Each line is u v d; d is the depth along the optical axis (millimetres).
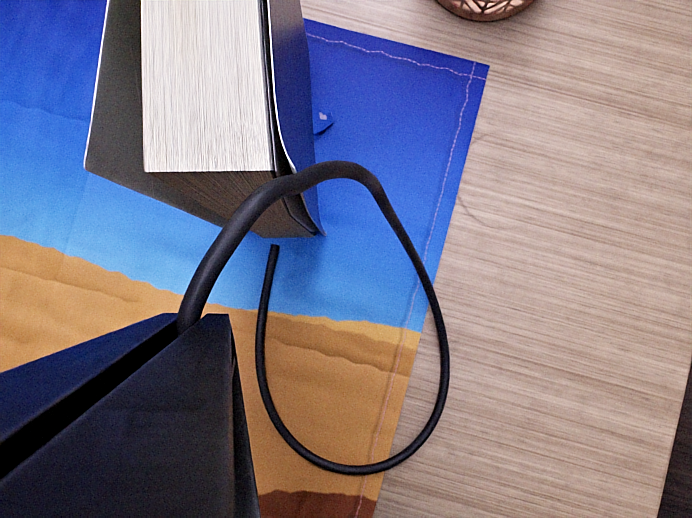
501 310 306
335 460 300
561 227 309
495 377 304
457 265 308
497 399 303
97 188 309
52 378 80
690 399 1045
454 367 304
